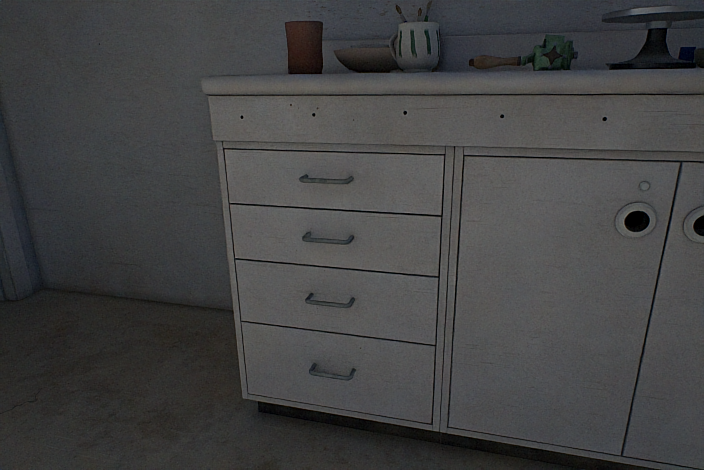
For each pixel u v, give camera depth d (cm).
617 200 84.2
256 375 117.9
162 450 118.2
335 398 113.8
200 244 183.3
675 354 89.9
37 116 184.4
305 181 94.2
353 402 112.8
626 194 83.5
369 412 112.5
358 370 109.6
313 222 100.9
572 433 100.5
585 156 83.3
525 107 82.3
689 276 85.0
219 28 155.1
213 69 159.9
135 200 184.7
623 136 79.8
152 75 166.4
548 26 131.1
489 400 103.2
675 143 78.2
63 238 200.2
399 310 102.1
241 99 95.2
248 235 106.0
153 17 159.7
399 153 92.4
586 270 89.3
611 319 91.0
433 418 108.4
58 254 203.8
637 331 90.4
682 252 84.1
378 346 106.2
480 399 103.7
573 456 110.6
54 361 156.3
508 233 91.0
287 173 98.9
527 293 93.7
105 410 132.8
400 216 95.5
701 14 85.2
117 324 179.4
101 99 174.7
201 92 163.6
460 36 135.8
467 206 91.4
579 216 86.7
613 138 80.3
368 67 113.4
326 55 146.9
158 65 164.7
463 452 116.4
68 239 199.7
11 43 177.2
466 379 103.1
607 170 83.1
